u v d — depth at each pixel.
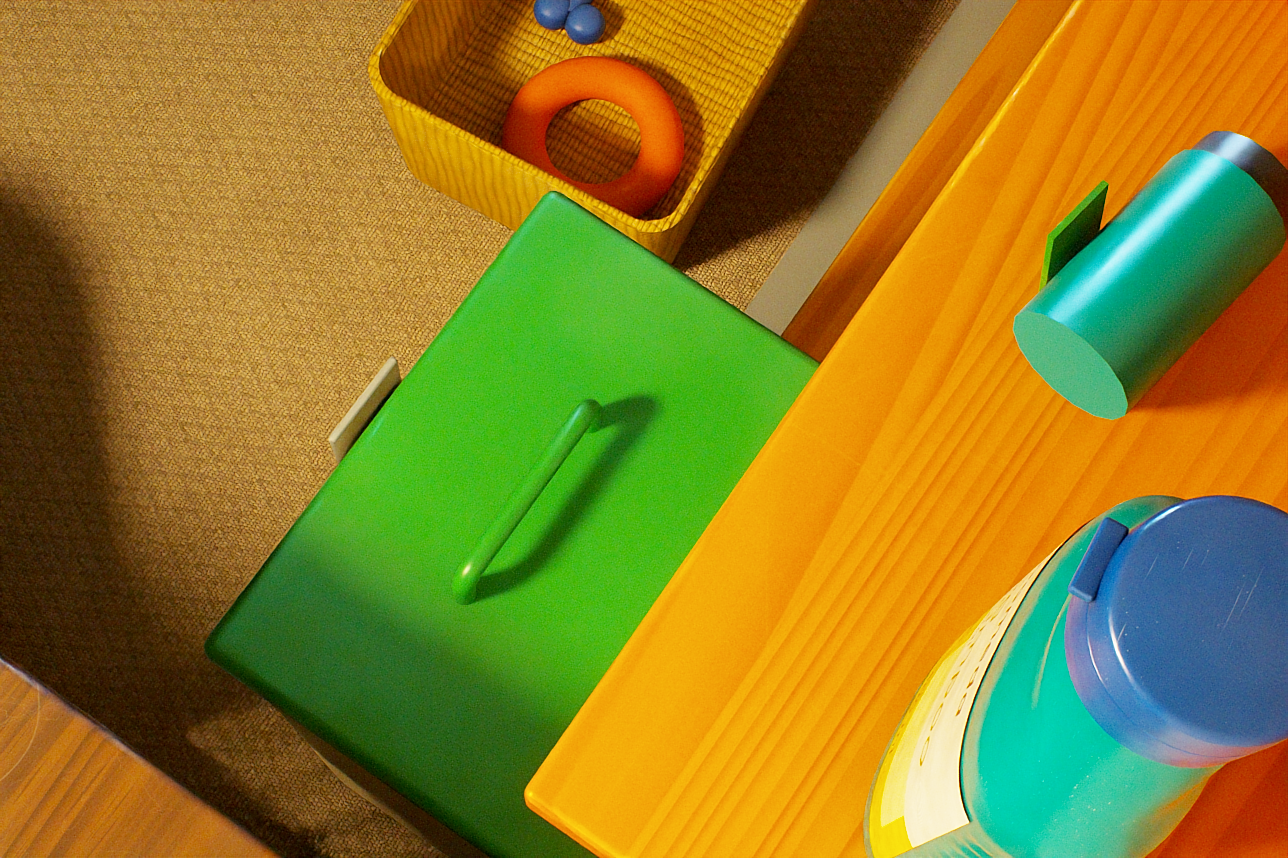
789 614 0.524
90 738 0.822
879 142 1.669
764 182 1.659
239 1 1.679
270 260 1.620
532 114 1.591
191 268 1.615
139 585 1.545
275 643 1.015
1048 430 0.541
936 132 1.455
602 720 0.514
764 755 0.514
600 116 1.629
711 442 1.054
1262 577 0.320
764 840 0.508
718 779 0.512
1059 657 0.350
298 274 1.618
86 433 1.575
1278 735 0.314
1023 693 0.365
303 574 1.025
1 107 1.644
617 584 1.031
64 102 1.648
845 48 1.695
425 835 1.371
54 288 1.605
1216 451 0.541
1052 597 0.374
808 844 0.508
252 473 1.573
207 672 1.530
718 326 1.071
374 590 1.025
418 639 1.019
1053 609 0.371
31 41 1.661
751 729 0.515
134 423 1.579
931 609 0.526
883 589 0.527
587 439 1.051
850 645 0.522
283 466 1.576
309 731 1.115
